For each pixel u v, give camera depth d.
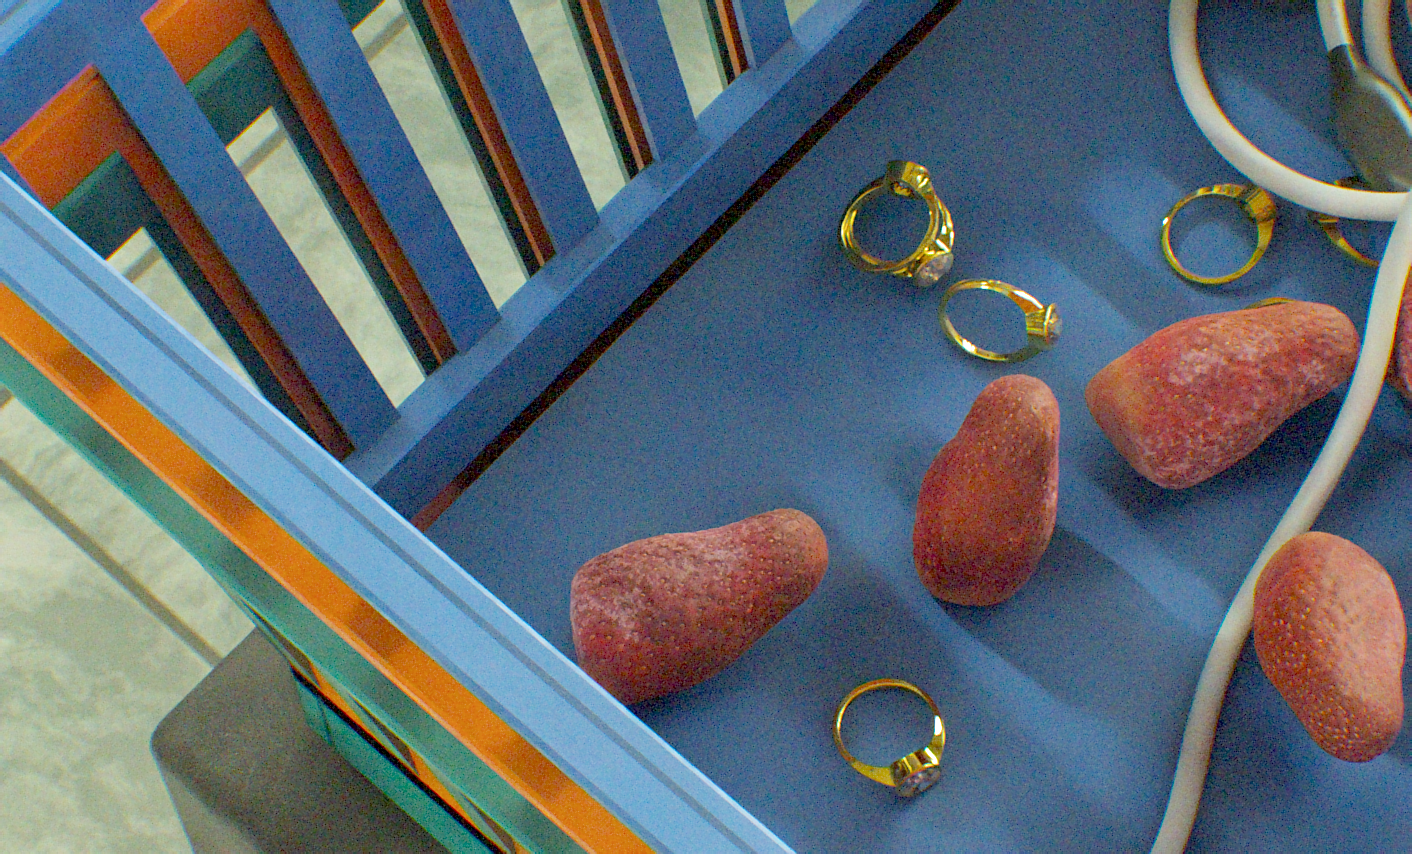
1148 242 0.778
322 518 0.543
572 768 0.528
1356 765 0.733
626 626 0.721
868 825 0.730
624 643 0.722
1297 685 0.708
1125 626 0.745
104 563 1.144
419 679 0.562
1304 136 0.787
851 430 0.763
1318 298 0.773
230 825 0.798
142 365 0.553
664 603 0.721
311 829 0.792
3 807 1.114
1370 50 0.790
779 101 0.758
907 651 0.744
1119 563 0.751
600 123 1.200
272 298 0.672
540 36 1.213
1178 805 0.725
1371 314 0.744
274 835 0.792
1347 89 0.775
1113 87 0.793
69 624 1.136
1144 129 0.789
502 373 0.736
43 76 0.589
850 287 0.776
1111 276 0.775
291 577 0.568
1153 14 0.800
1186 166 0.785
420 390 0.729
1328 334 0.740
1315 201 0.767
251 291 0.666
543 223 0.731
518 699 0.532
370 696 0.589
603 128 1.199
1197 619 0.746
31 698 1.127
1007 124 0.790
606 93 0.733
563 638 0.747
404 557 0.541
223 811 0.796
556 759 0.529
